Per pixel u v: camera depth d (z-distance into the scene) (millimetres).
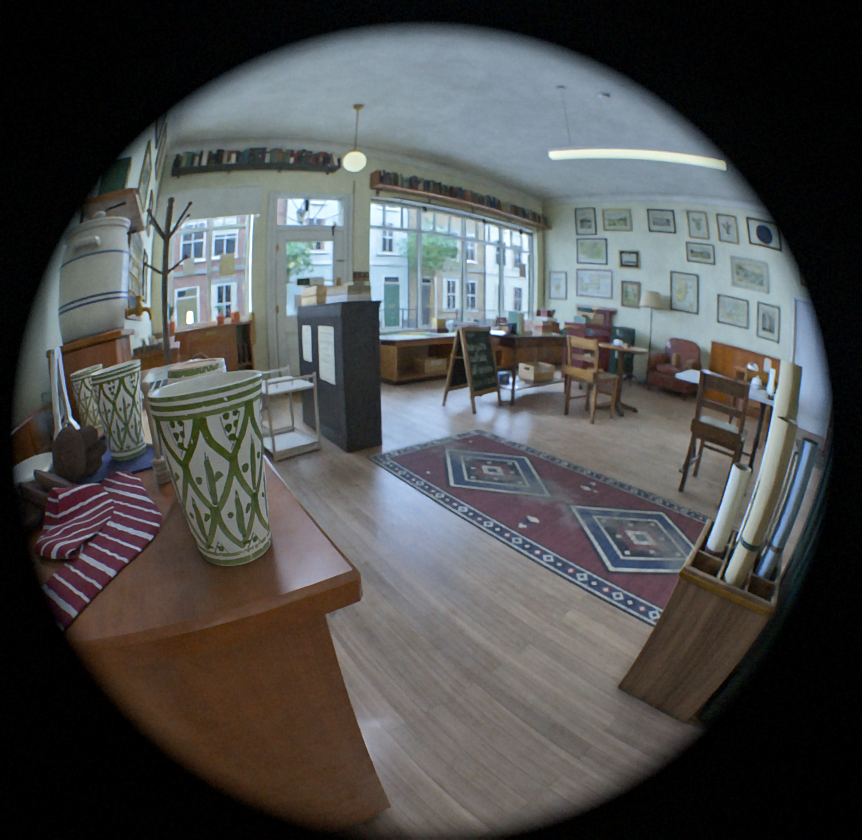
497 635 1158
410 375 5202
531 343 3993
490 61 1895
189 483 192
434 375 5263
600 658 986
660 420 3598
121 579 182
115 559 197
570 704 829
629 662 936
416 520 1908
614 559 1497
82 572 170
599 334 5046
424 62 1985
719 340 4458
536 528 1798
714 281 4226
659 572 1353
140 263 2096
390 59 1915
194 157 2774
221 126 2592
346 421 2693
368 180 4443
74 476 284
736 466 669
